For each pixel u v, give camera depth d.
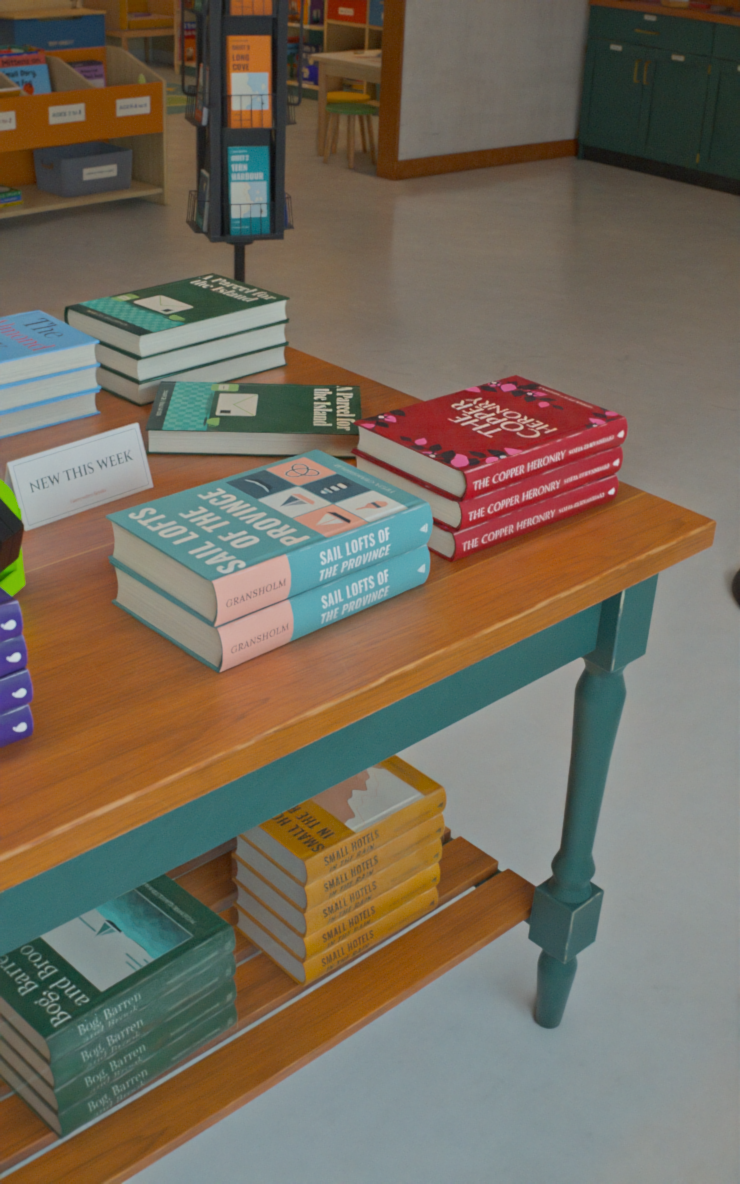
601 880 2.033
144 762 0.987
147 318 1.626
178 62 9.655
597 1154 1.580
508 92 6.813
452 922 1.652
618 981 1.844
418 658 1.134
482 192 6.361
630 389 3.982
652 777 2.273
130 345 1.596
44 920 1.026
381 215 5.831
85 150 5.838
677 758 2.325
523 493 1.314
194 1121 1.364
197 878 1.703
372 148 6.803
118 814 0.948
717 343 4.432
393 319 4.483
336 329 4.360
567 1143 1.594
